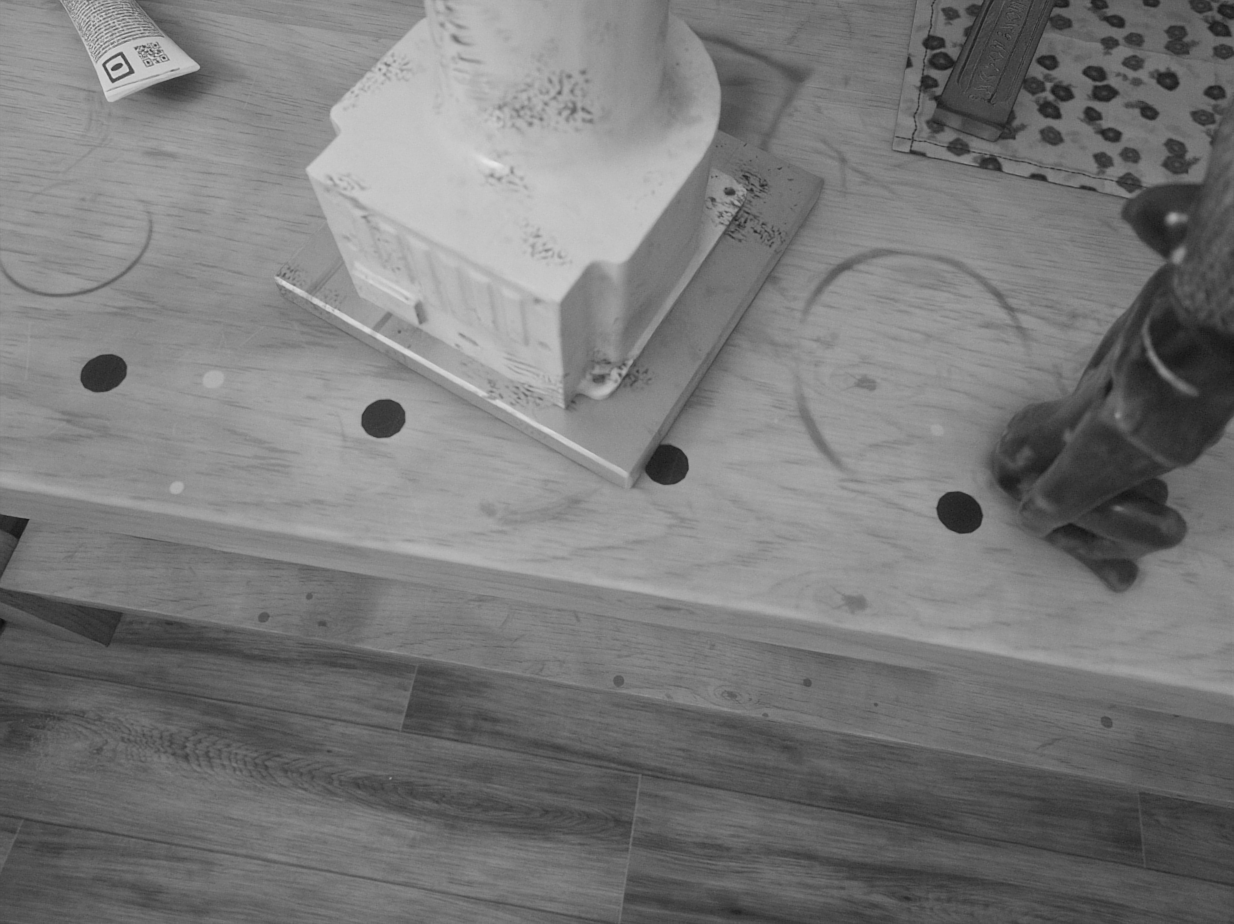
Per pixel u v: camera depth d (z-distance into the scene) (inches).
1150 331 10.29
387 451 13.95
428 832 41.91
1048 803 43.25
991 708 35.54
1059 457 11.17
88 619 43.11
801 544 13.49
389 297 13.38
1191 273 8.88
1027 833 42.65
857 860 41.92
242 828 41.78
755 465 14.03
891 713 35.34
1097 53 18.02
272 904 40.50
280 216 15.83
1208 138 17.12
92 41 16.19
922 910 41.13
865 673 35.97
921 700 35.59
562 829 42.11
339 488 13.67
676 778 43.21
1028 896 41.52
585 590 13.57
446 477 13.79
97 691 44.22
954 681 35.94
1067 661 12.89
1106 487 10.79
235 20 17.82
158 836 41.56
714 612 13.49
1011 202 16.42
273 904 40.50
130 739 43.32
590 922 40.52
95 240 15.49
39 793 42.22
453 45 10.52
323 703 44.24
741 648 36.26
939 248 15.93
